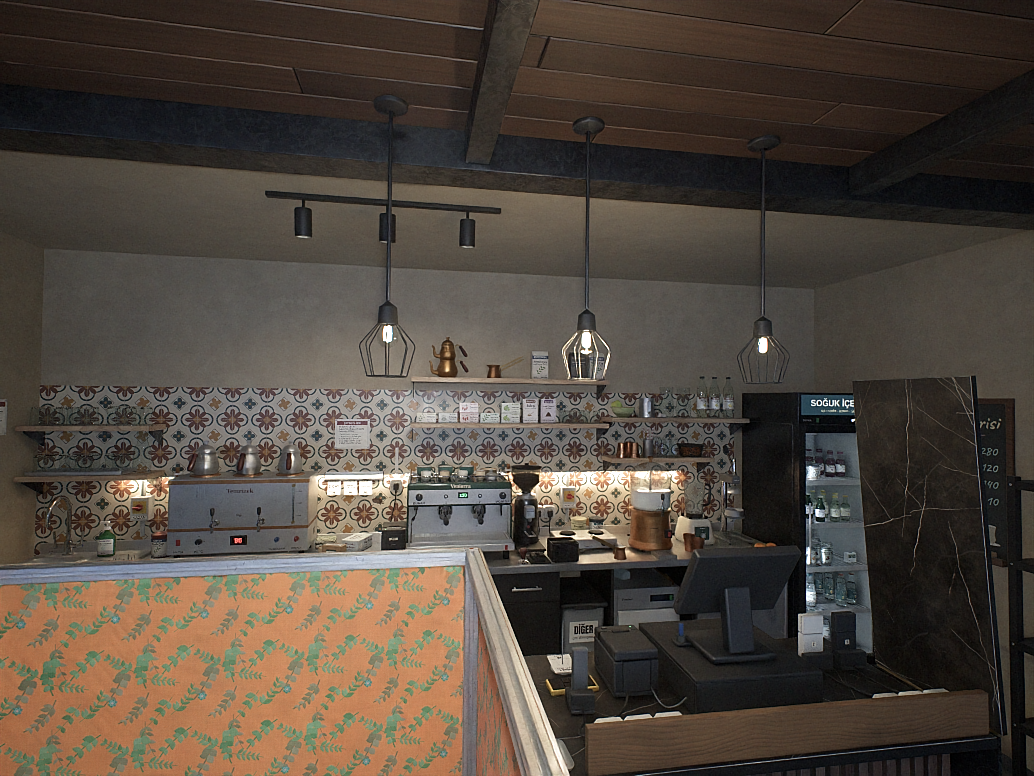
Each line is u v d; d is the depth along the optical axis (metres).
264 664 1.169
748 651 1.717
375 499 3.574
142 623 1.132
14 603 1.095
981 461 1.542
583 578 3.646
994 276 2.882
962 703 1.528
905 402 1.749
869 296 3.664
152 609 1.135
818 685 1.656
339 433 3.540
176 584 1.144
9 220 2.757
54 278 3.284
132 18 1.262
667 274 3.741
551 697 1.693
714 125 1.706
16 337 3.063
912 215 2.146
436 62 1.402
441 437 3.657
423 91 1.535
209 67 1.439
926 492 1.701
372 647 1.206
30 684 1.097
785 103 1.579
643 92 1.528
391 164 1.597
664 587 3.289
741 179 1.921
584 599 3.264
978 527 1.551
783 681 1.637
